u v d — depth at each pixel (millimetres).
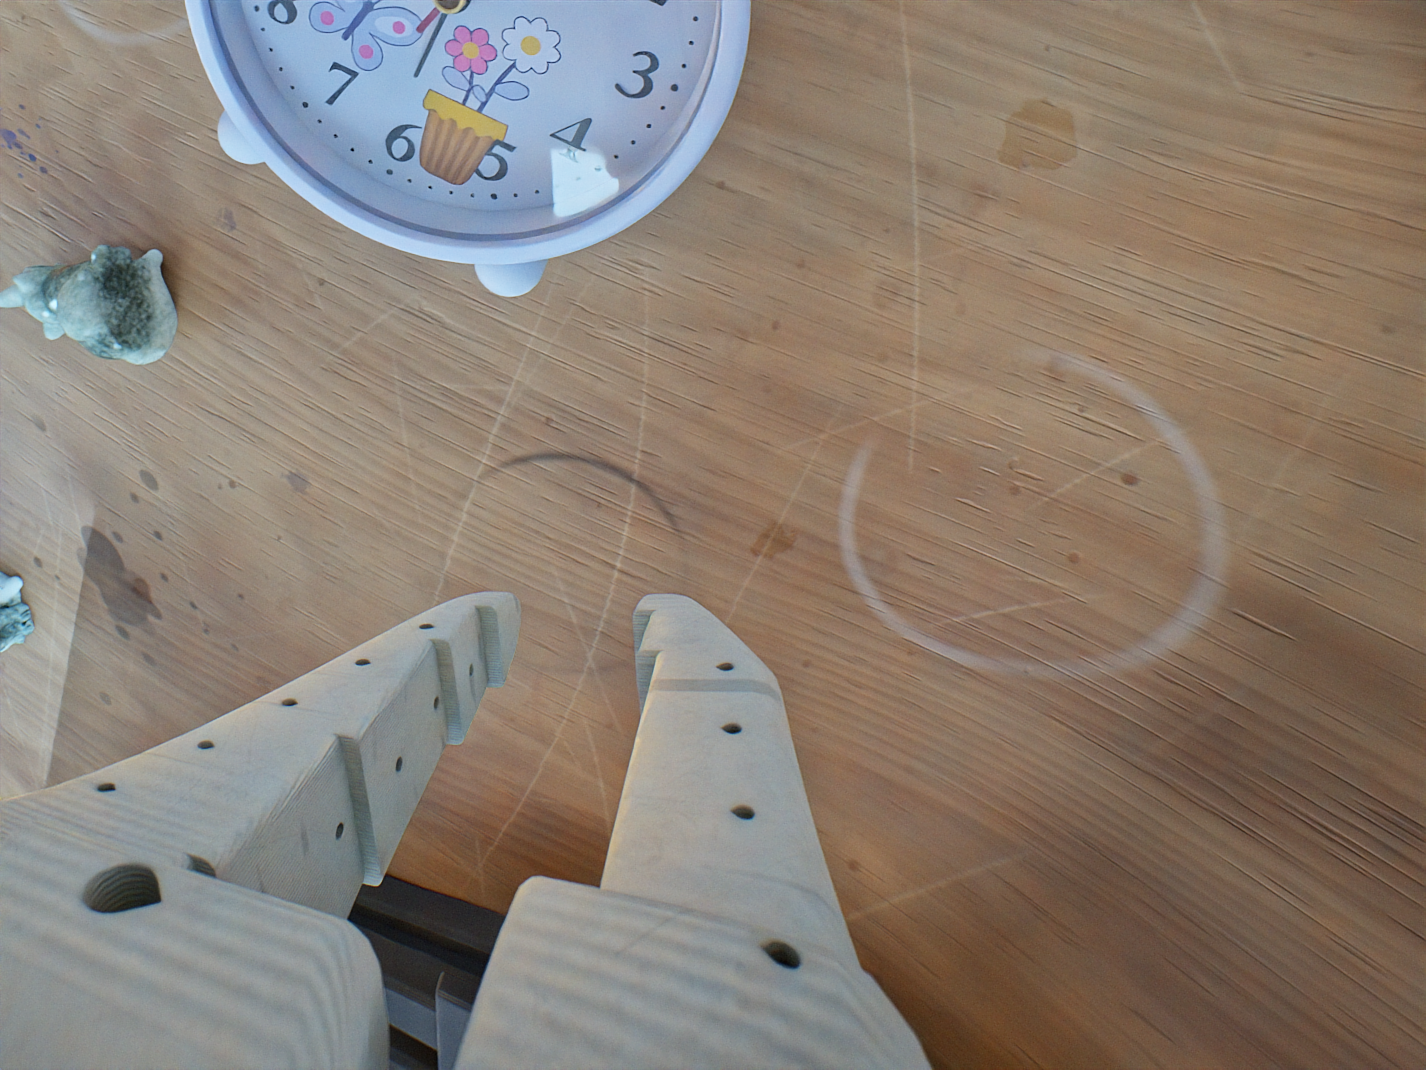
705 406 192
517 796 206
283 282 237
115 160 260
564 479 205
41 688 277
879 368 177
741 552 187
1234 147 148
